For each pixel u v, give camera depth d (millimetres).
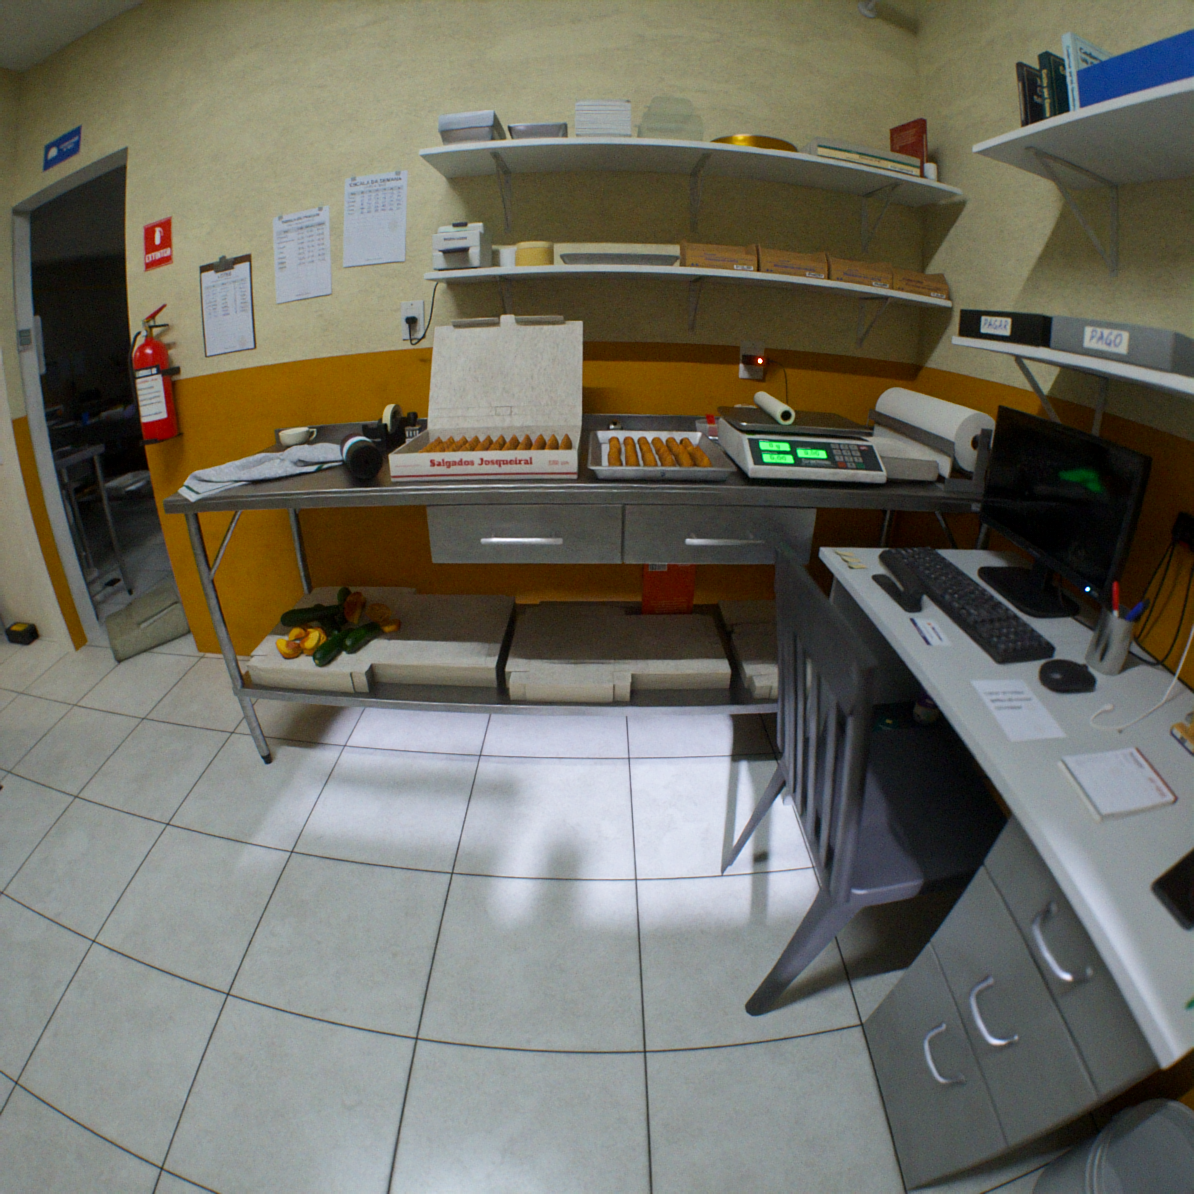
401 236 1500
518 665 1500
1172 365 443
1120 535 699
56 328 4512
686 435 1530
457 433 1457
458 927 1124
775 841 1359
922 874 759
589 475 1232
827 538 1906
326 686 1446
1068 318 621
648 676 1484
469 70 1279
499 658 1545
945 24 994
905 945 1019
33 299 4021
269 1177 513
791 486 1180
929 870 764
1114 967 298
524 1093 771
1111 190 683
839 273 1342
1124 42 474
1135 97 371
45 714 1589
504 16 1198
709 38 1232
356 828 1373
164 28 1054
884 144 1351
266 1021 823
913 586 906
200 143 1297
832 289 1419
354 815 1415
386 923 1112
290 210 1439
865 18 1152
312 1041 808
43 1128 395
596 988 996
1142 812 437
